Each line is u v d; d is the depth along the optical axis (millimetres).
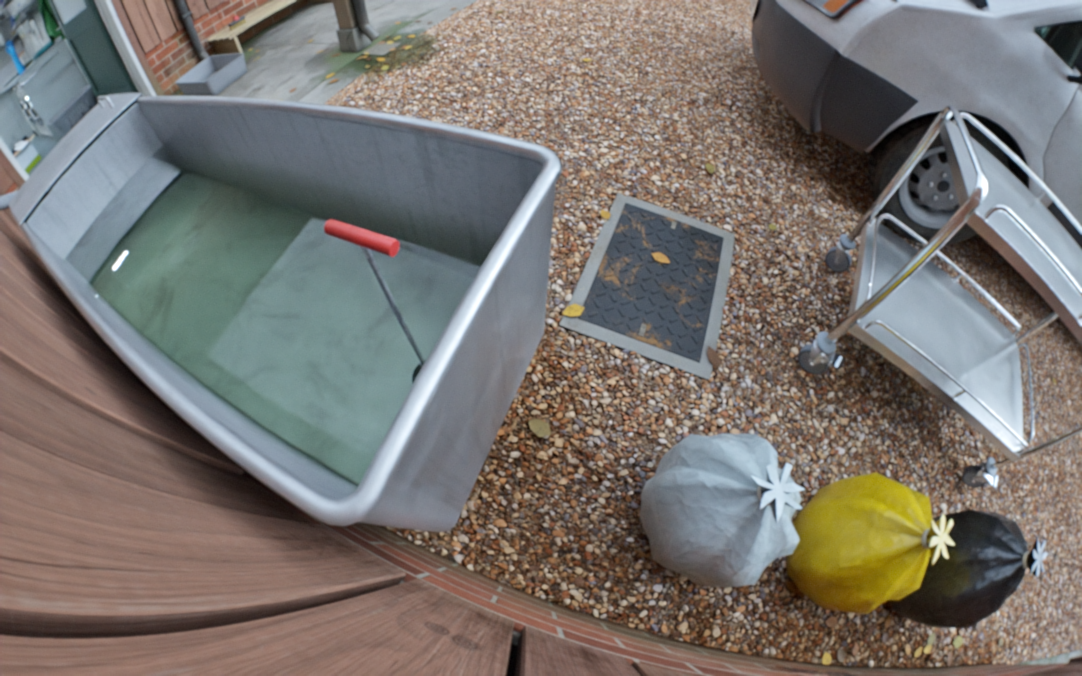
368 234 343
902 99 994
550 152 457
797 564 763
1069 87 485
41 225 477
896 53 892
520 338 605
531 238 462
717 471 672
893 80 973
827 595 673
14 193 482
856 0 884
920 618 627
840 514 706
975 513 639
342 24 1870
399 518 359
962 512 685
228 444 277
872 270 912
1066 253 514
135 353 311
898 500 631
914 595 663
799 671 568
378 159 564
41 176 489
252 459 275
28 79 1279
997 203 535
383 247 339
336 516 262
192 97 568
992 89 730
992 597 466
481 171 518
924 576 658
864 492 720
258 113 551
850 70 1048
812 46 1125
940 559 634
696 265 1287
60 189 502
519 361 662
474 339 394
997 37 589
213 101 553
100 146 572
